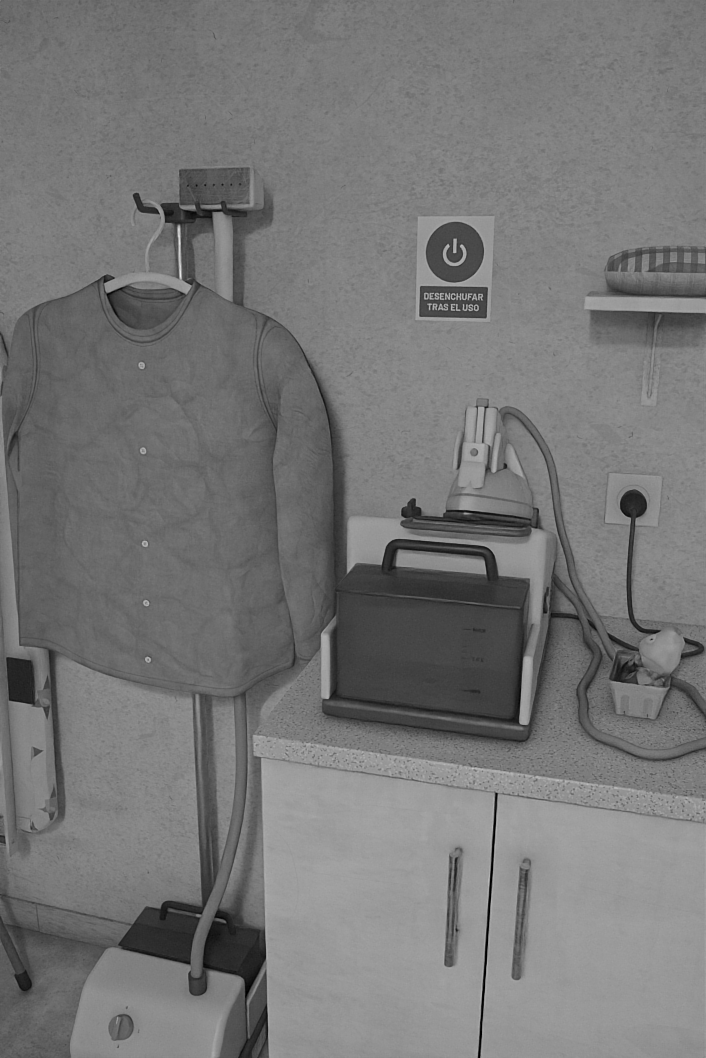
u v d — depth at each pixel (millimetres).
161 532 1491
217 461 1425
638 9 1301
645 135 1343
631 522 1400
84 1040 1614
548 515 1532
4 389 1495
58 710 1921
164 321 1449
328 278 1528
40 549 1583
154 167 1559
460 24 1371
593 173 1376
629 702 1192
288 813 1200
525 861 1116
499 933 1161
